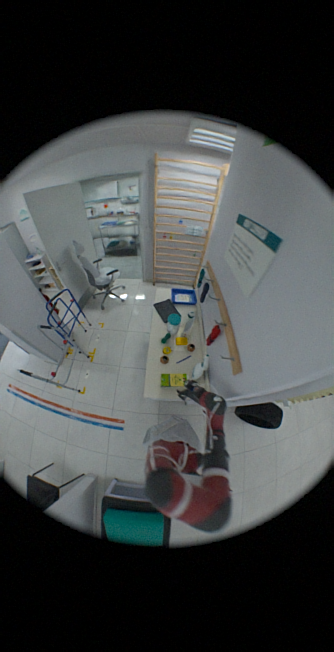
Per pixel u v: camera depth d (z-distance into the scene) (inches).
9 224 50.18
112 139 23.79
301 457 37.03
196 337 46.23
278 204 10.33
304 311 9.78
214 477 9.43
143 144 31.02
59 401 55.33
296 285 10.67
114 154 34.22
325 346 7.13
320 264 7.17
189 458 18.10
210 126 12.74
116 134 20.34
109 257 137.03
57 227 47.24
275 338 14.21
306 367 9.00
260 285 17.44
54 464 35.92
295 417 52.68
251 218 16.86
